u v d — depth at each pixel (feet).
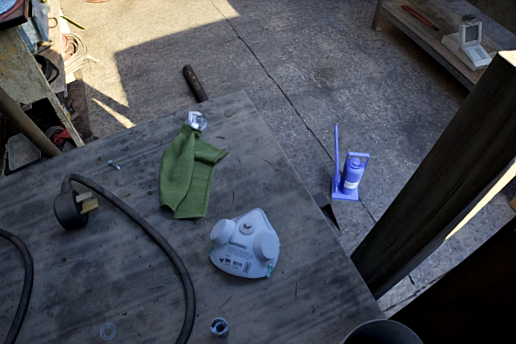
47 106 5.993
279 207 1.973
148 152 2.211
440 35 7.154
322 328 1.608
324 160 6.185
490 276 1.586
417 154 6.224
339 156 6.227
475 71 6.480
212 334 1.605
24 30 3.871
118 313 1.659
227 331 1.550
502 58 1.684
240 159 2.161
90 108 7.099
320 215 1.940
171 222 1.936
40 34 4.092
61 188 1.936
